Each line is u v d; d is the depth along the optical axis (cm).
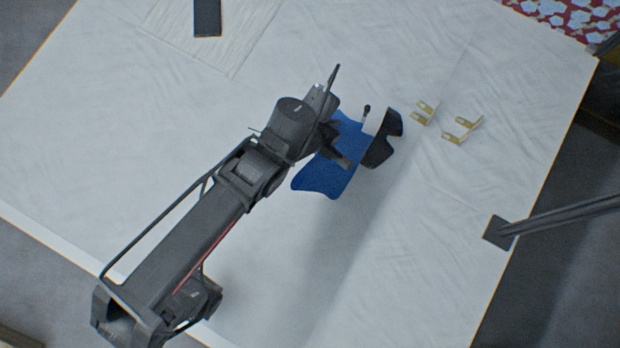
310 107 67.3
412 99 105.7
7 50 196.6
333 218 98.7
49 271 174.0
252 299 94.5
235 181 61.0
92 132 103.1
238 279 95.4
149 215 98.6
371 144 98.3
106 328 56.0
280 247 97.1
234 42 108.6
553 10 105.3
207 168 101.3
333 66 107.6
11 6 201.8
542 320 170.9
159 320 51.2
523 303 172.4
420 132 103.7
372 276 95.8
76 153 101.9
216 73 106.9
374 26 110.2
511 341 169.0
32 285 172.7
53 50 108.0
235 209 59.7
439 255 97.0
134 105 104.8
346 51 108.6
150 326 50.8
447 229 98.3
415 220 98.8
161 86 106.0
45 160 101.4
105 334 56.3
